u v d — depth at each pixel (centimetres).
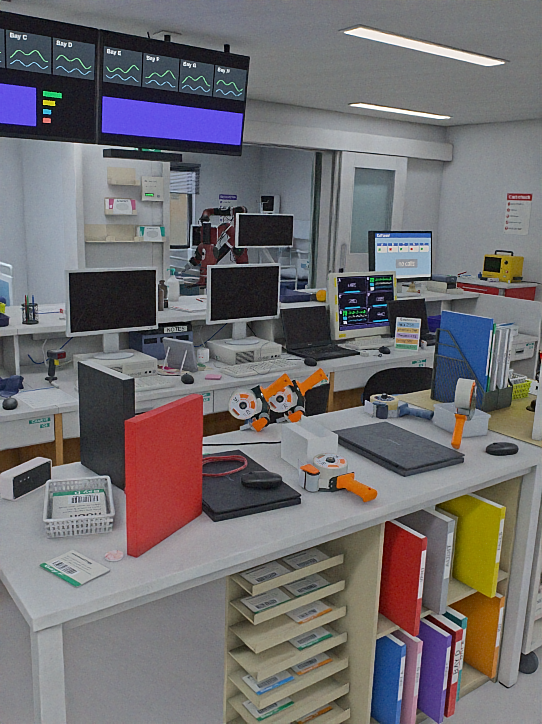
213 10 337.3
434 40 382.3
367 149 693.2
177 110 387.1
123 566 147.8
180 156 396.9
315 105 645.1
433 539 210.6
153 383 325.4
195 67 385.1
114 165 557.2
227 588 195.6
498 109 631.8
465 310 545.5
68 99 350.9
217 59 391.3
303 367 377.9
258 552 158.8
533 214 699.6
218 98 399.4
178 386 330.6
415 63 444.3
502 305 517.2
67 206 544.9
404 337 429.3
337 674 216.1
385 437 227.7
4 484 176.9
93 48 350.0
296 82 527.5
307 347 420.0
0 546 154.5
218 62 392.2
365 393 396.6
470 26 350.8
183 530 164.8
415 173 761.2
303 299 452.5
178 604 290.7
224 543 159.2
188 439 163.2
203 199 1021.8
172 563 149.7
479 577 225.2
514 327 495.6
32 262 867.1
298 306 432.2
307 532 167.0
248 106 619.4
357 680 208.3
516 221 715.9
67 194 542.1
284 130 629.6
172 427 156.6
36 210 832.7
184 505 165.6
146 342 376.8
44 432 291.2
